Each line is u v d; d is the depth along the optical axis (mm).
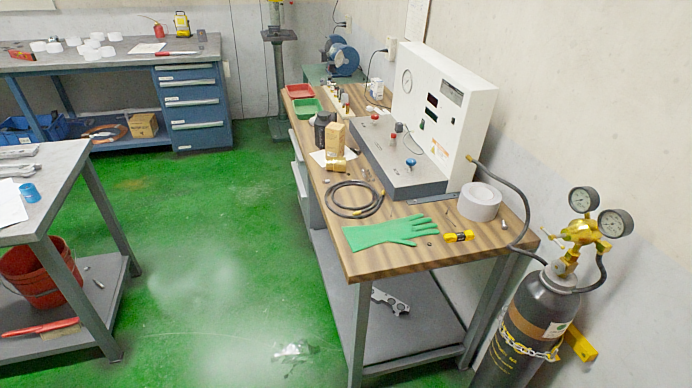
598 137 924
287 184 2864
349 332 1634
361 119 1689
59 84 3143
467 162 1272
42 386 1596
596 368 1027
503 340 1113
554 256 1120
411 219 1212
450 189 1331
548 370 1214
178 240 2340
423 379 1648
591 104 930
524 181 1201
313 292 2027
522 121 1172
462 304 1708
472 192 1270
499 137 1291
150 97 3463
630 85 830
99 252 2244
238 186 2831
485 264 1482
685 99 731
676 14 726
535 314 974
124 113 3299
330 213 1244
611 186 908
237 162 3115
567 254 907
